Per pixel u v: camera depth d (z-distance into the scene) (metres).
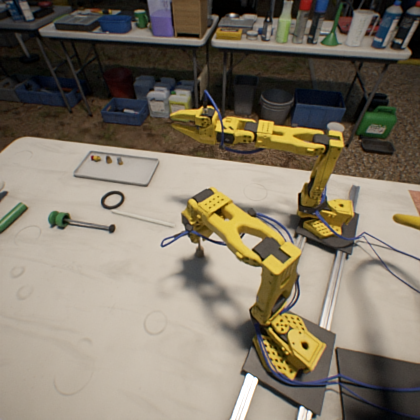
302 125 2.243
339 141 0.462
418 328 0.505
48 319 0.520
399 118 2.370
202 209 0.382
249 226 0.362
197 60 3.288
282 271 0.300
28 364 0.468
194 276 0.581
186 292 0.557
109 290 0.560
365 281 0.570
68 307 0.536
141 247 0.632
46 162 0.845
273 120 2.141
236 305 0.538
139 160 0.844
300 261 0.604
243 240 0.644
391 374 0.446
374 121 2.043
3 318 0.521
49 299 0.547
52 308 0.534
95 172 0.807
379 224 0.673
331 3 5.290
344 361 0.460
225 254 0.618
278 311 0.407
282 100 2.218
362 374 0.447
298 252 0.313
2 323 0.515
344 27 1.786
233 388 0.443
